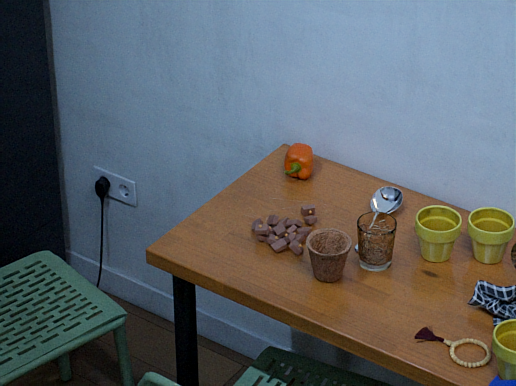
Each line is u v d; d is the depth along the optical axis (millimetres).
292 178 3237
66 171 3912
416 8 2986
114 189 3813
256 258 2953
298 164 3206
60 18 3648
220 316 3804
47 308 3261
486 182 3083
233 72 3377
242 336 3769
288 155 3204
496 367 2664
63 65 3722
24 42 3563
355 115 3215
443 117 3072
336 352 3601
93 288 3340
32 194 3776
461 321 2785
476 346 2717
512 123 2974
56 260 3432
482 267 2949
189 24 3391
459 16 2932
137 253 3890
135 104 3627
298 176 3221
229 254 2963
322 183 3222
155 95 3569
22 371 3068
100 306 3268
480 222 2985
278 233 2995
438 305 2829
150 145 3663
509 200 3068
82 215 3957
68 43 3673
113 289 4005
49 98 3718
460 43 2961
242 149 3474
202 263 2932
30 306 3267
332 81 3210
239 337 3778
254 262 2940
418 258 2971
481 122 3019
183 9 3380
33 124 3692
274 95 3333
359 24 3093
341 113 3237
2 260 3746
